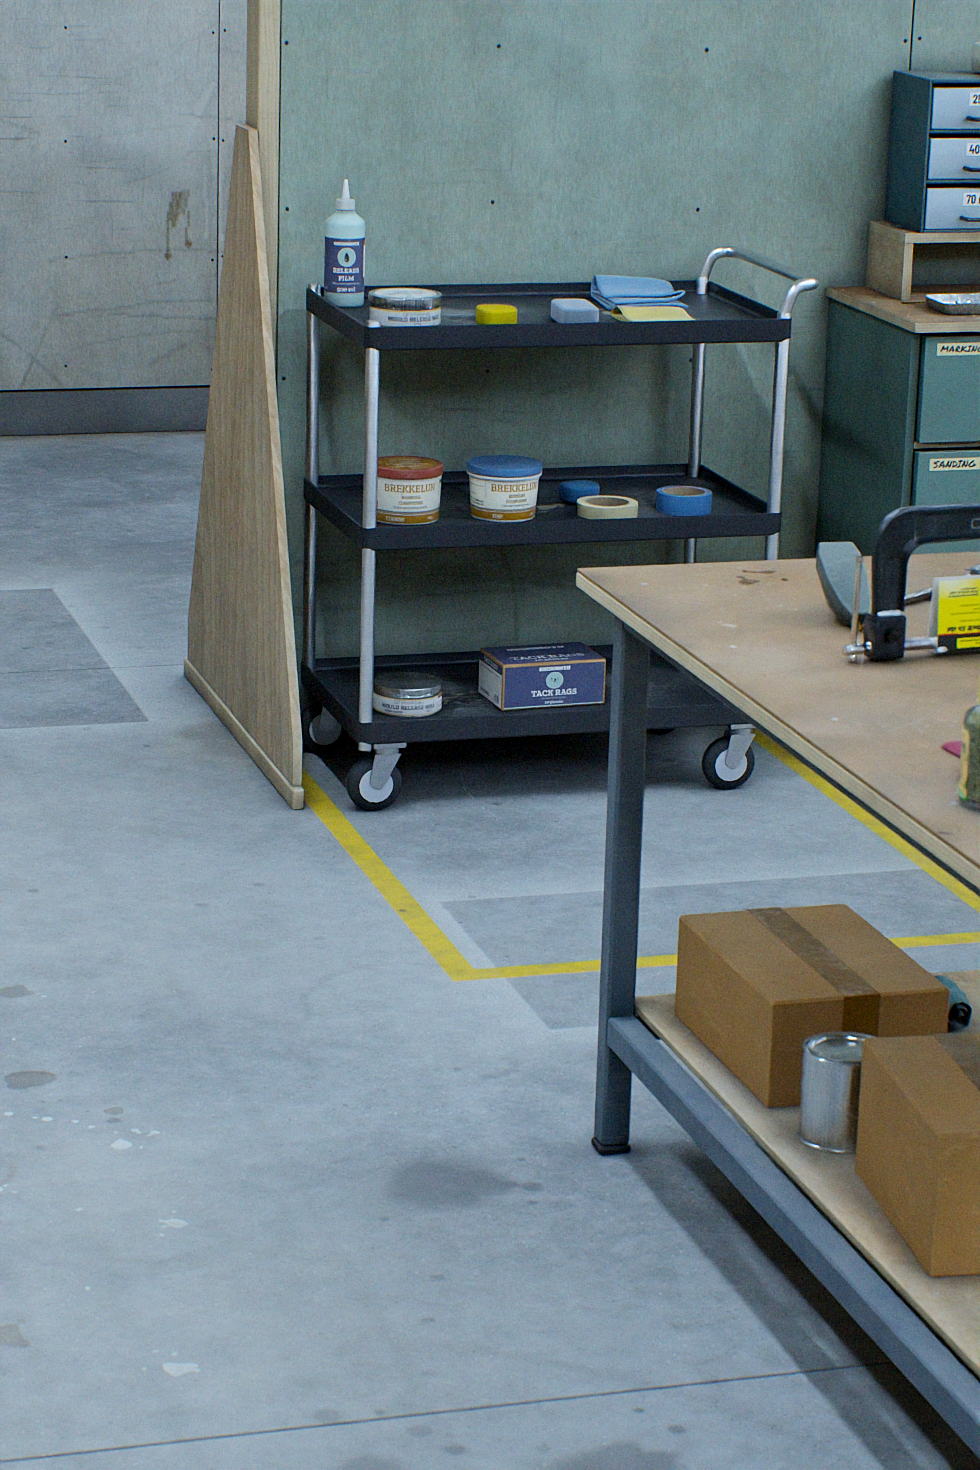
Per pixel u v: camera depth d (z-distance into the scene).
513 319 6.112
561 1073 5.025
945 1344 4.211
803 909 4.662
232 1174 4.642
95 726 6.691
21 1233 4.443
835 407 6.682
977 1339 3.742
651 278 6.455
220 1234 4.457
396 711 6.254
